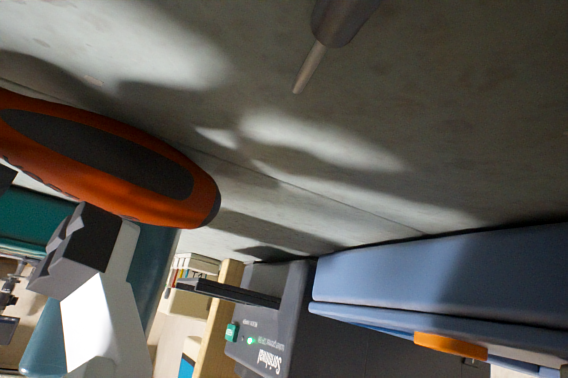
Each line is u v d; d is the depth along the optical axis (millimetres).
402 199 132
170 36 78
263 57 77
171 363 1767
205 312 517
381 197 134
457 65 68
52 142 104
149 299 184
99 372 83
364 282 182
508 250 120
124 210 118
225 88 91
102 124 112
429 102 79
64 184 109
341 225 180
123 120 122
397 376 268
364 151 105
